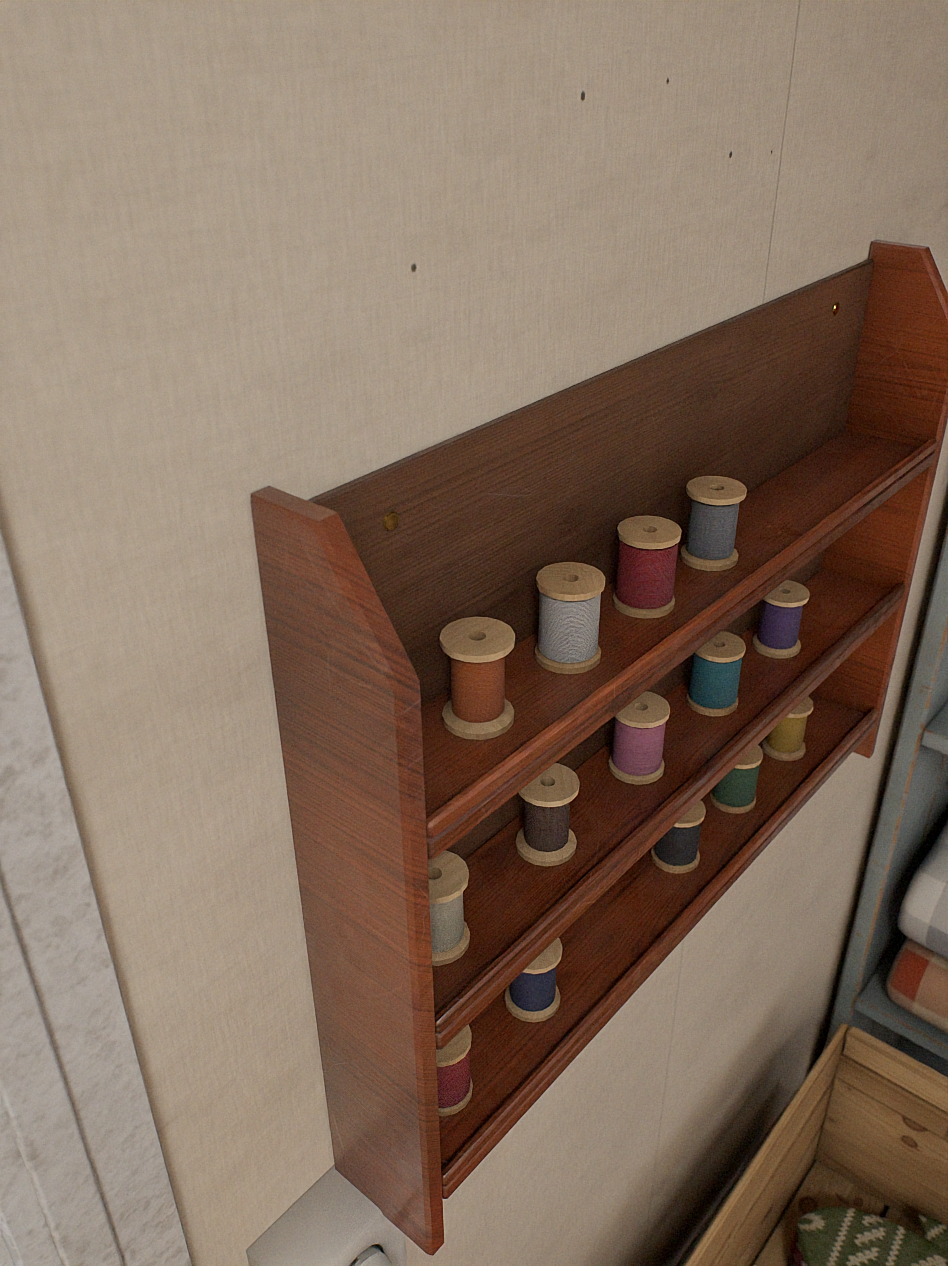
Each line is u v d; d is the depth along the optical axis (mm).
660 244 496
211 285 321
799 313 618
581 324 470
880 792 1182
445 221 386
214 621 365
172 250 307
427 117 363
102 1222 402
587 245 454
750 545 585
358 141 344
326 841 413
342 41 327
